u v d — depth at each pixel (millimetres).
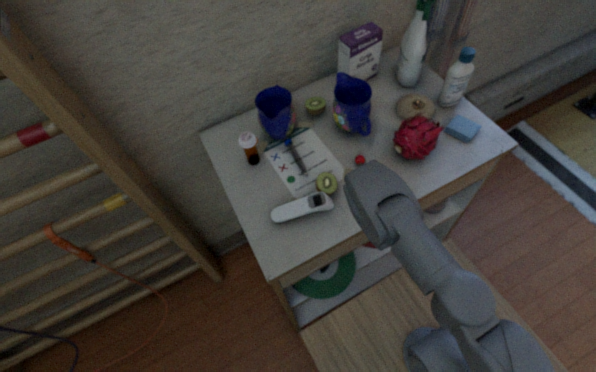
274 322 1407
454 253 785
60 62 680
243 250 1592
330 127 928
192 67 826
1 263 1002
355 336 710
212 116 969
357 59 923
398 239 489
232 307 1456
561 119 1780
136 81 785
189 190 1162
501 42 1408
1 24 520
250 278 1517
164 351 1387
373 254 1094
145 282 1470
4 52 510
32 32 622
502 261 1454
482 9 1189
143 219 1020
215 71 864
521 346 393
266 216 799
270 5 803
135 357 1385
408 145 791
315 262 817
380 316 727
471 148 848
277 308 1436
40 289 1175
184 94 871
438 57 1276
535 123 1782
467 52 798
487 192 1635
